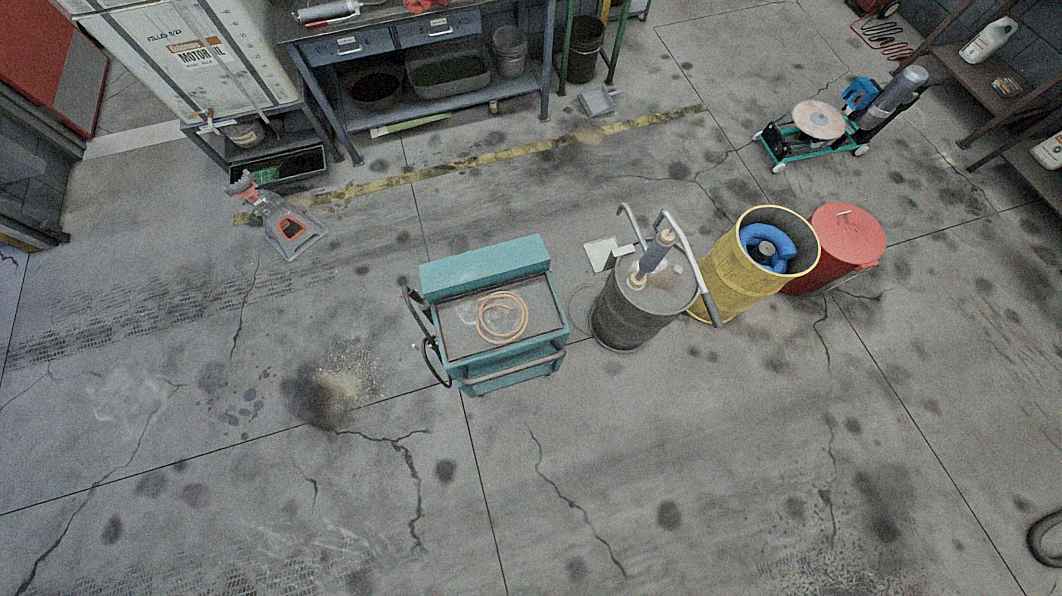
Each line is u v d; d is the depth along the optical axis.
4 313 2.260
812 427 1.995
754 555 1.777
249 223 2.497
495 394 2.068
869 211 2.512
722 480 1.901
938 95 2.923
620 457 1.944
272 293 2.303
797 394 2.060
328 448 1.966
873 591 1.720
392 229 2.473
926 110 2.862
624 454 1.950
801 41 3.166
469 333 1.370
